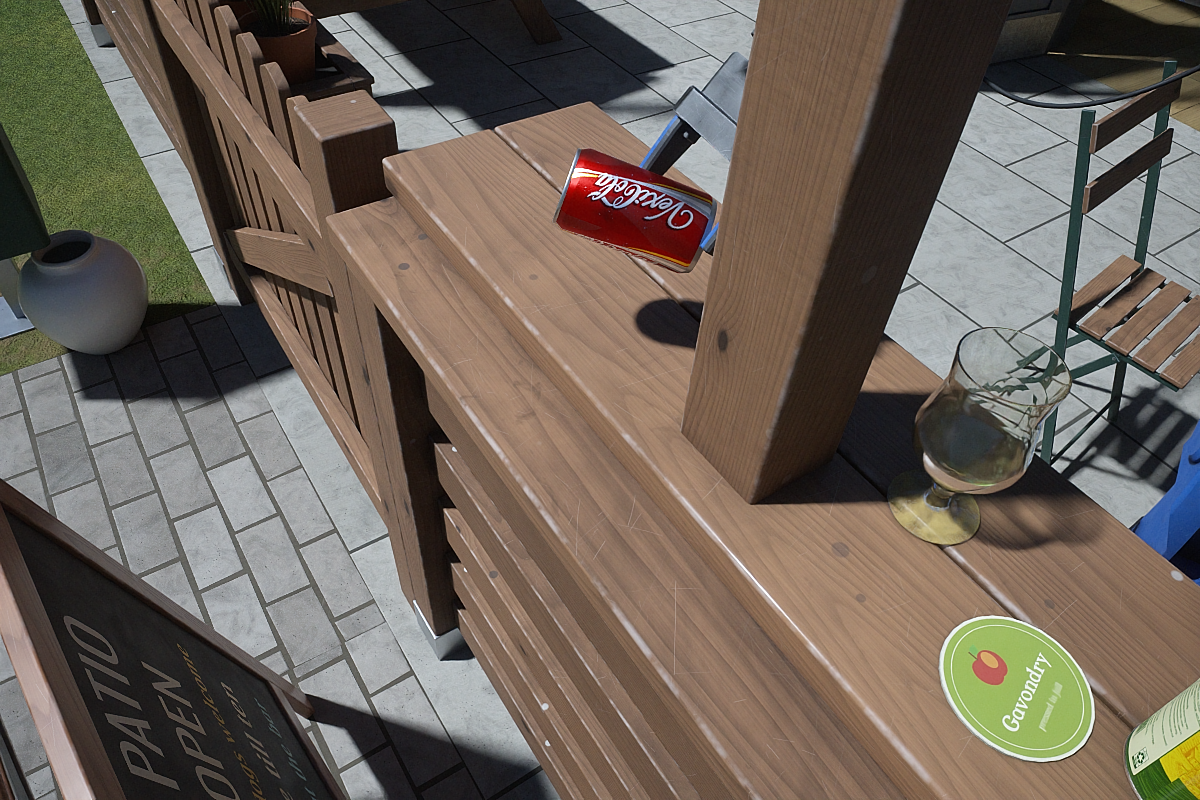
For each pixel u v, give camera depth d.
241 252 1.978
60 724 0.666
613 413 0.689
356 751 1.517
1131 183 3.039
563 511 0.672
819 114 0.428
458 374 0.770
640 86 3.329
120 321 2.051
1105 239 2.778
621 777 1.031
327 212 1.014
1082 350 2.383
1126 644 0.567
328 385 1.788
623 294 0.794
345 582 1.753
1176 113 3.458
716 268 0.554
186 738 0.905
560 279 0.804
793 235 0.479
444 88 3.233
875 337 0.566
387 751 1.520
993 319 2.456
